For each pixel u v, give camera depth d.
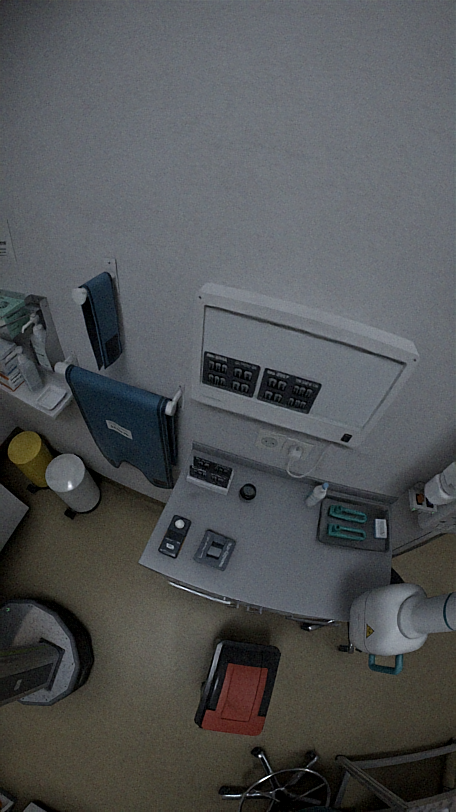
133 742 0.507
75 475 1.312
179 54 0.240
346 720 0.577
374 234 0.358
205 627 1.075
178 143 0.359
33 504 1.477
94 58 0.253
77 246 0.567
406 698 0.586
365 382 0.495
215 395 0.653
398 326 0.440
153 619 1.084
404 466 0.667
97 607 1.085
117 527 1.473
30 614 0.811
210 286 0.510
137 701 0.705
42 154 0.417
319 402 0.571
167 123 0.337
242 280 0.503
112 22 0.195
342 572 0.631
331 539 0.713
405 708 0.535
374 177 0.299
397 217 0.323
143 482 1.410
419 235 0.324
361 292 0.431
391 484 0.740
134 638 0.986
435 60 0.126
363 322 0.466
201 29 0.200
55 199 0.493
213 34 0.205
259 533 0.735
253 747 0.518
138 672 0.838
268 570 0.648
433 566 1.230
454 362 0.426
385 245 0.361
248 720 0.465
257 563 0.664
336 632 1.018
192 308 0.584
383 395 0.497
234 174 0.374
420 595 0.304
